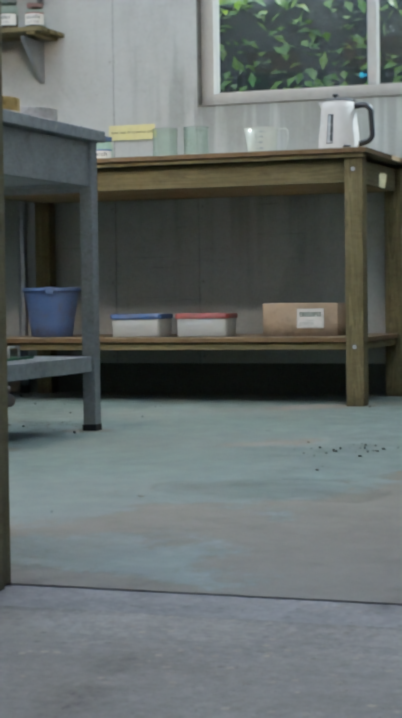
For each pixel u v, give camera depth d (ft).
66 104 22.284
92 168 15.764
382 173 19.893
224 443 14.345
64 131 15.008
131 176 19.725
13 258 22.644
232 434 15.260
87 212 15.781
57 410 18.800
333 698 5.257
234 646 6.053
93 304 15.799
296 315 19.715
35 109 15.176
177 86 21.735
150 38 21.837
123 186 19.765
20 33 21.828
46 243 22.152
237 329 21.588
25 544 8.622
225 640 6.161
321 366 21.220
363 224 18.755
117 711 5.127
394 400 19.791
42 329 20.915
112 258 22.146
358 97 20.908
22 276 22.366
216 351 21.699
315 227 21.176
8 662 5.836
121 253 22.099
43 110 15.223
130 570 7.761
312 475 11.725
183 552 8.285
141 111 21.921
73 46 22.216
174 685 5.460
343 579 7.443
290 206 21.278
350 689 5.373
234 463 12.630
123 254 22.090
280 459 12.891
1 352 7.361
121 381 22.172
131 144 21.988
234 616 6.652
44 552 8.343
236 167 19.274
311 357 21.263
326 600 6.974
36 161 14.678
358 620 6.538
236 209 21.527
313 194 21.167
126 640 6.183
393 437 14.724
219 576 7.564
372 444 14.069
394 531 8.920
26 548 8.484
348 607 6.812
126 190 19.760
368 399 18.976
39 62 22.191
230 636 6.232
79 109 22.223
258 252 21.449
